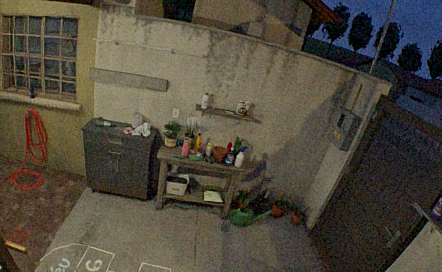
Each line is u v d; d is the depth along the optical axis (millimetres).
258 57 2347
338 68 2441
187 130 2516
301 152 2921
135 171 2509
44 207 2201
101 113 2499
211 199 2711
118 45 2178
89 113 2486
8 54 2044
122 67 2287
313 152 2935
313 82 2505
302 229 2980
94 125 2338
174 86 2430
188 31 2180
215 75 2408
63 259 1771
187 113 2581
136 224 2434
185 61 2317
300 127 2755
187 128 2510
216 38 2232
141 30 2133
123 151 2383
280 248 2605
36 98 2289
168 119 2598
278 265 2372
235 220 2782
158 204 2684
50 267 1648
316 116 2701
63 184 2612
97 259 1907
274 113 2651
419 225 1444
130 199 2751
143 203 2753
